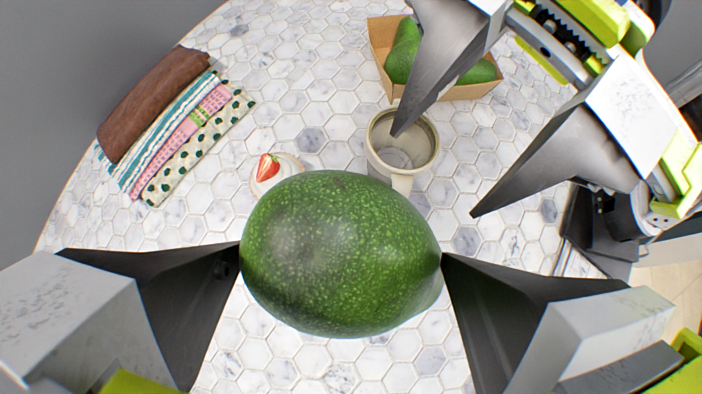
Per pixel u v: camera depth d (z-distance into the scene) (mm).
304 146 364
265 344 296
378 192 85
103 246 317
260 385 281
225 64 403
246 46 415
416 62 95
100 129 320
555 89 414
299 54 408
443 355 296
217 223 333
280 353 294
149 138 321
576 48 76
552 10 69
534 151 84
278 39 419
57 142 289
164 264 53
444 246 332
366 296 74
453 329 305
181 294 55
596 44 63
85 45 254
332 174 85
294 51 410
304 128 371
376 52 412
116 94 364
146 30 342
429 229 97
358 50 413
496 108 391
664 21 210
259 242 74
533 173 84
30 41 166
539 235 338
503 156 368
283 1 451
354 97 386
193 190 344
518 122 386
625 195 261
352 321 76
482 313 64
